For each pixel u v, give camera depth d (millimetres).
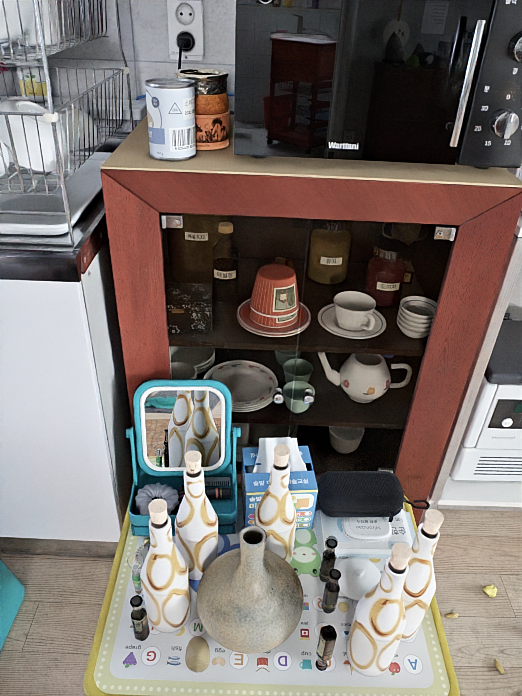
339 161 881
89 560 1312
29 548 1303
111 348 1015
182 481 1134
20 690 1064
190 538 914
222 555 931
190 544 922
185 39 1094
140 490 1081
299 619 866
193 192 843
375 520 1065
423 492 1219
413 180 814
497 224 861
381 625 779
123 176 821
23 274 786
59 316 843
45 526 1144
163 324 1001
